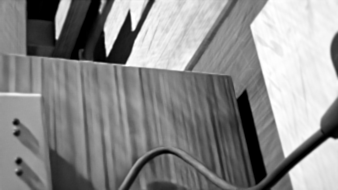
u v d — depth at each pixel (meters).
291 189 0.366
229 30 0.460
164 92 0.398
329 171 0.294
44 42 0.737
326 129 0.207
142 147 0.369
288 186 0.369
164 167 0.367
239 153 0.393
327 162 0.296
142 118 0.381
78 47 0.955
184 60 0.538
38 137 0.306
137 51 0.668
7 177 0.289
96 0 0.865
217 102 0.410
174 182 0.364
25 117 0.310
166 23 0.588
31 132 0.307
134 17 0.688
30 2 1.563
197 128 0.392
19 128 0.305
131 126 0.374
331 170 0.293
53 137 0.351
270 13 0.358
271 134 0.392
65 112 0.363
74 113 0.365
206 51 0.497
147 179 0.358
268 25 0.360
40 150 0.303
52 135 0.351
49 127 0.354
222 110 0.408
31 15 1.529
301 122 0.320
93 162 0.351
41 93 0.364
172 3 0.577
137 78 0.397
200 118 0.397
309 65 0.317
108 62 0.780
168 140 0.379
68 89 0.373
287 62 0.337
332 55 0.196
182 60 0.542
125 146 0.365
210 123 0.398
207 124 0.396
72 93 0.372
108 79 0.388
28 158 0.298
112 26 0.774
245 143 0.399
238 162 0.389
